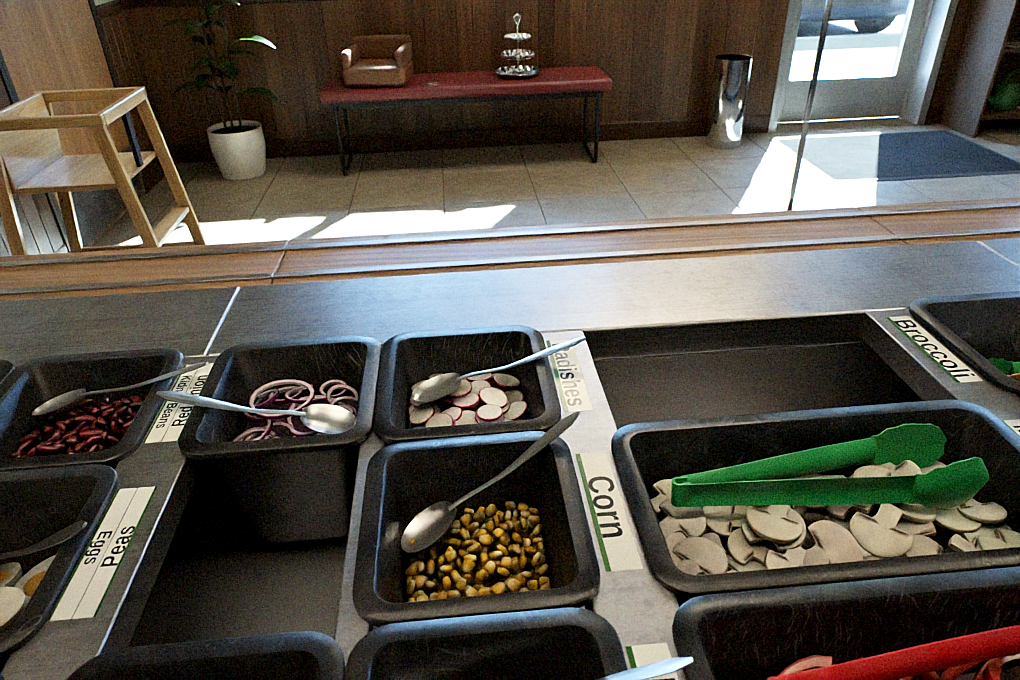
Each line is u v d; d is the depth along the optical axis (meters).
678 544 0.542
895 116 4.563
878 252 0.883
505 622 0.437
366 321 0.770
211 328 0.766
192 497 0.766
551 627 0.434
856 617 0.448
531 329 0.735
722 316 0.759
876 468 0.580
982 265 0.845
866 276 0.829
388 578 0.495
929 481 0.533
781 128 4.439
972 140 4.125
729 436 0.596
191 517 0.741
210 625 0.628
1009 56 4.239
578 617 0.439
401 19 3.869
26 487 0.561
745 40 4.080
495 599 0.452
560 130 4.255
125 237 3.227
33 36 2.786
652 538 0.491
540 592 0.456
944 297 0.769
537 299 0.802
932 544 0.533
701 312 0.768
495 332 0.732
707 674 0.404
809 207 3.315
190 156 4.149
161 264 1.053
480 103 4.136
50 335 0.763
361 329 0.756
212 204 3.559
